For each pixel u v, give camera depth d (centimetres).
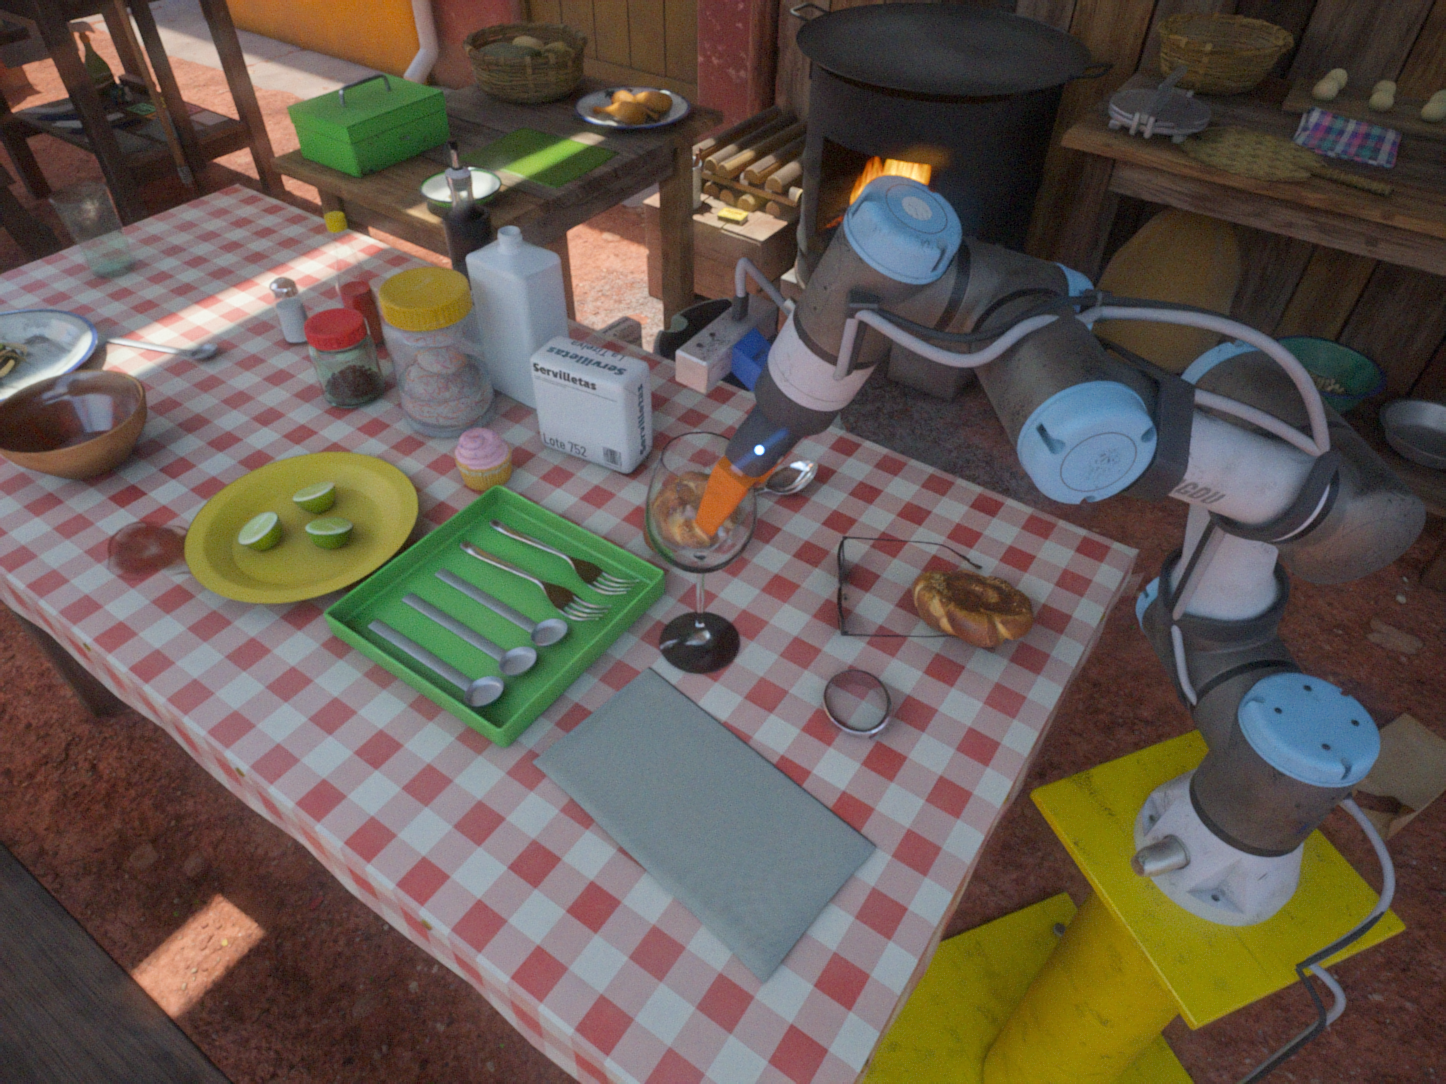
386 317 101.5
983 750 80.5
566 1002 65.1
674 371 121.5
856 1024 64.3
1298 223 174.6
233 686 84.2
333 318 110.8
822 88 210.8
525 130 180.6
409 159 169.9
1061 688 85.6
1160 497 48.0
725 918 69.1
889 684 85.4
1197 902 77.1
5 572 94.1
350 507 101.1
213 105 390.3
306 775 77.7
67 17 257.1
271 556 95.5
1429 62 199.2
